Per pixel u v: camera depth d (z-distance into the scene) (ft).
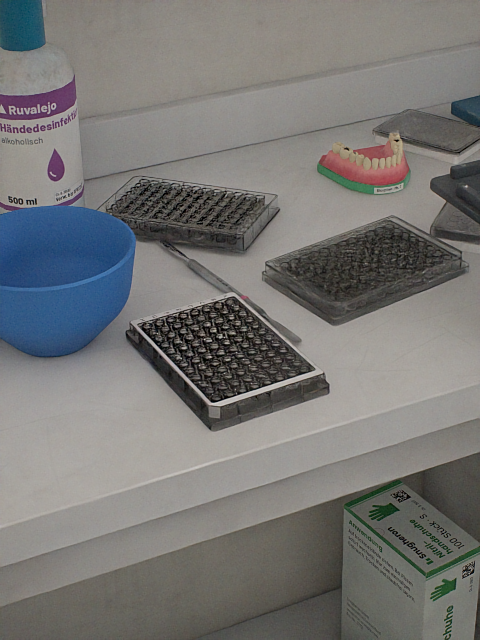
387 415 2.852
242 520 2.947
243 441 2.760
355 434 2.837
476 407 2.957
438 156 3.886
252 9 3.859
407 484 5.019
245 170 3.857
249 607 4.953
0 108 3.358
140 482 2.653
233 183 3.786
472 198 2.963
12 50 3.337
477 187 3.052
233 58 3.904
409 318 3.154
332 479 3.008
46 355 3.027
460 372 2.958
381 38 4.090
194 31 3.812
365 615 4.624
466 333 3.093
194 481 2.704
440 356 3.014
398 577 4.372
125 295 2.998
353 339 3.081
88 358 3.036
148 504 2.680
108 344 3.084
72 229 3.174
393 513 4.476
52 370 2.997
